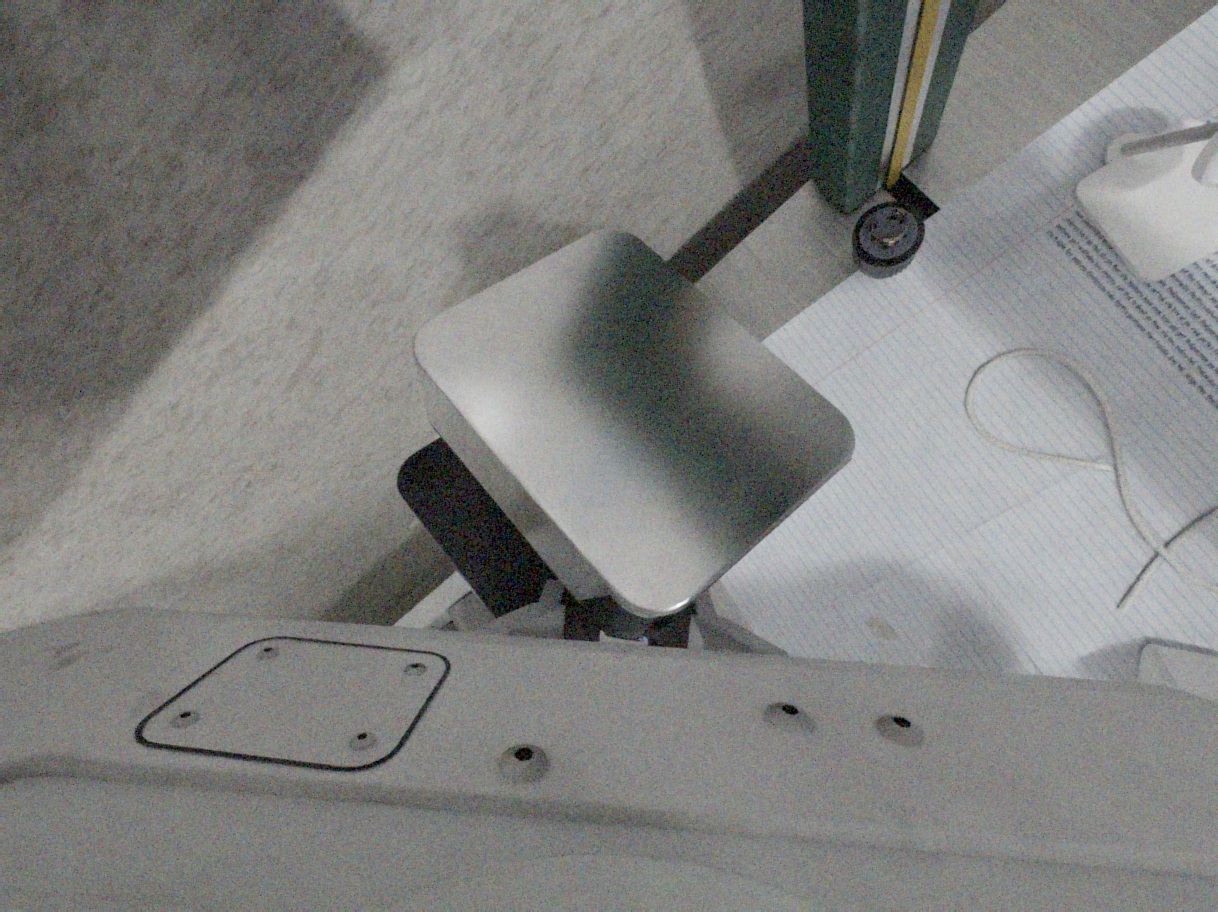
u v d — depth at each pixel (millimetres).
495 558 242
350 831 62
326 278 500
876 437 494
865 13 286
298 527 842
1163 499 423
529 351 124
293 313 510
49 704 75
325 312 531
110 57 299
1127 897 59
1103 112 442
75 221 350
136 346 444
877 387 495
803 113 739
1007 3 467
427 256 550
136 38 299
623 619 108
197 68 324
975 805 67
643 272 137
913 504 483
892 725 78
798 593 515
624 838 63
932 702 87
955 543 471
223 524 718
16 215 330
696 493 111
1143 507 428
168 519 644
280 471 698
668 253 831
